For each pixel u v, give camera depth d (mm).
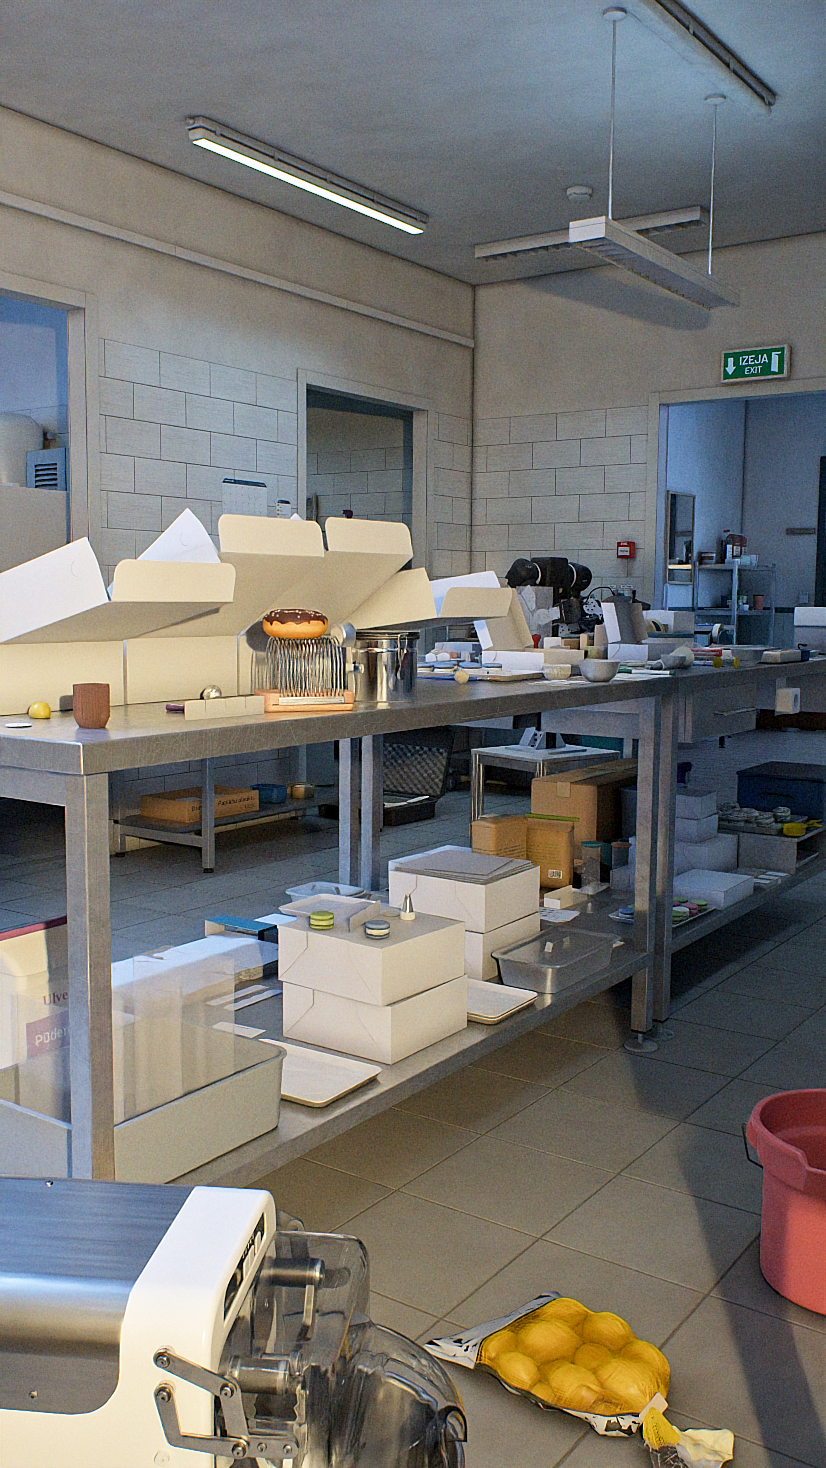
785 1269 1968
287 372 6020
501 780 7432
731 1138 2570
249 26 3982
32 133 4766
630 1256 2105
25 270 4781
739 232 6165
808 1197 1925
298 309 6054
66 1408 1106
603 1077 2892
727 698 3351
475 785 5143
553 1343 1762
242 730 1780
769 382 6336
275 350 5942
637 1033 3187
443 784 6322
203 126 4741
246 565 2032
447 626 7067
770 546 10765
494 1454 1615
